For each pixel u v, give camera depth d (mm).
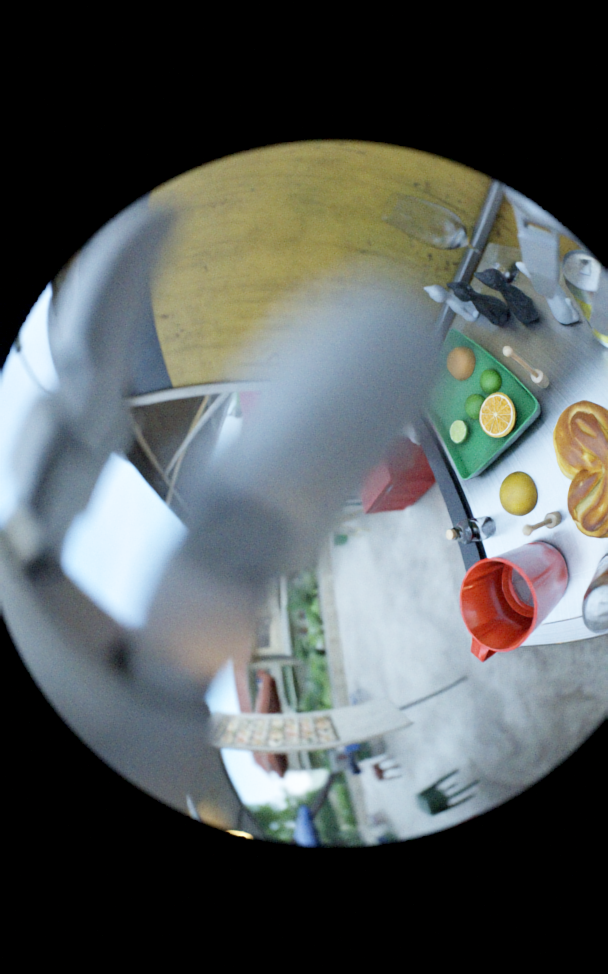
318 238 199
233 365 452
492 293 171
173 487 884
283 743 540
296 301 334
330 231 185
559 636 113
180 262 162
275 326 383
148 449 630
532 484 196
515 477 215
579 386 102
